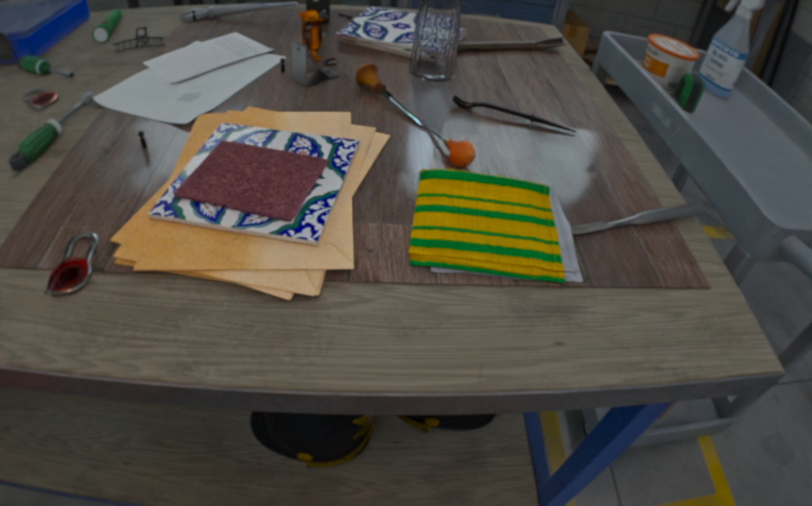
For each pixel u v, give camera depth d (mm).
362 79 754
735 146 842
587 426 1106
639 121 2596
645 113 889
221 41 885
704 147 716
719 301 514
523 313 477
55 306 419
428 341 443
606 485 1135
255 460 909
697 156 736
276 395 395
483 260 508
